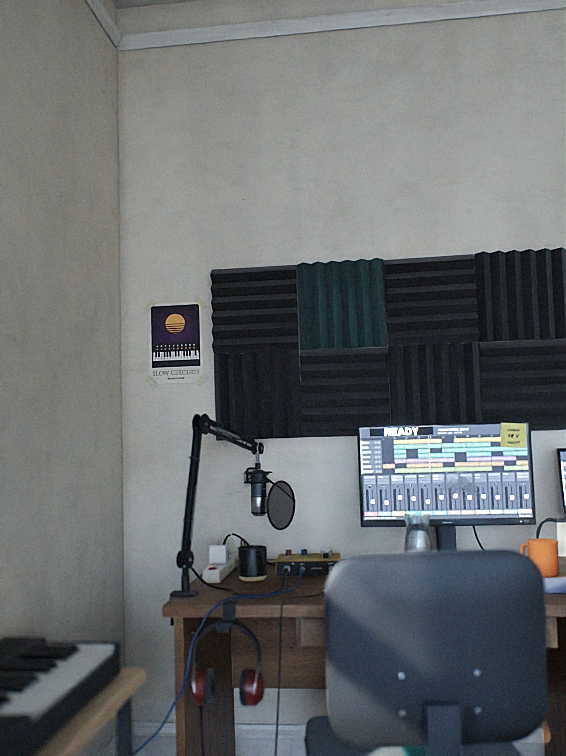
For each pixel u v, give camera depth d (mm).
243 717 2494
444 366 2466
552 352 2443
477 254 2494
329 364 2533
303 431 2503
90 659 1278
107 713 1206
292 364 2524
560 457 2366
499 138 2541
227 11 2697
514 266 2456
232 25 2659
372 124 2599
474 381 2443
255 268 2584
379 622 1356
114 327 2583
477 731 1368
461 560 1363
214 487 2567
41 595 1934
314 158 2615
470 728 1367
